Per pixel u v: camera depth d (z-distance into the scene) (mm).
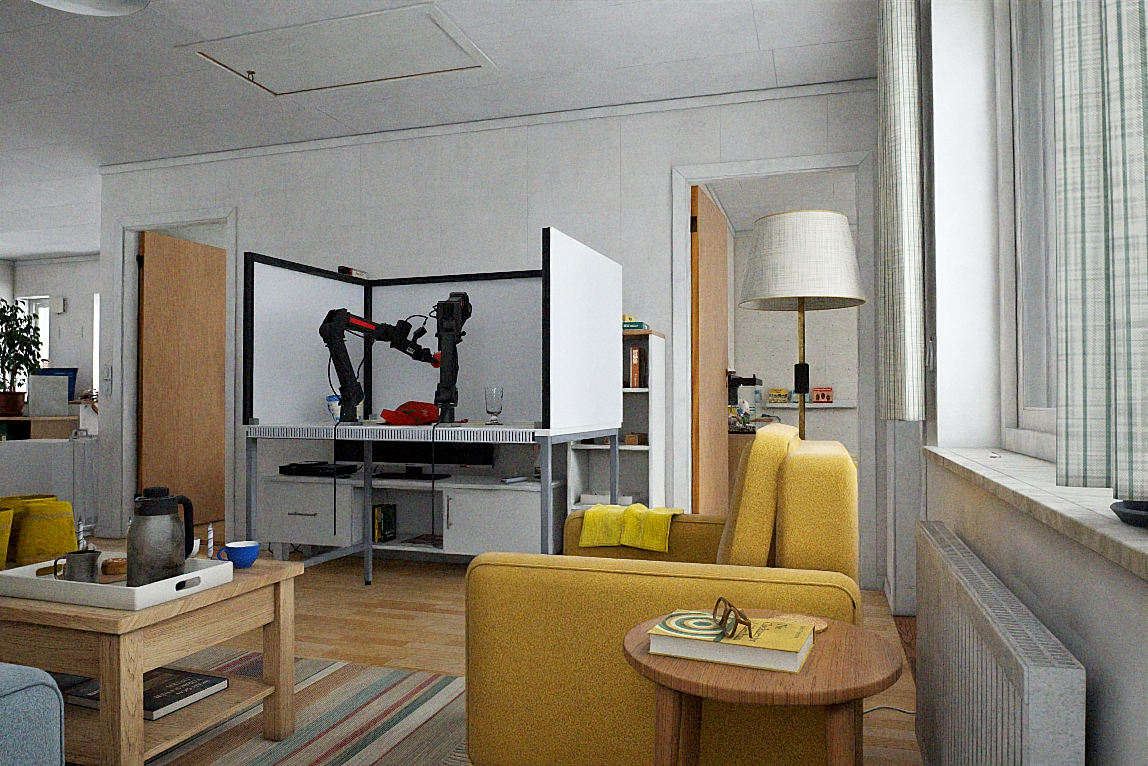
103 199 5306
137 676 1673
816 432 7228
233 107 4254
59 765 978
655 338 3904
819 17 3252
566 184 4334
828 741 1078
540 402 3690
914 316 2179
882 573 3828
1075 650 975
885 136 2246
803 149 3968
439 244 4555
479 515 3989
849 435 7143
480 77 3878
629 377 4191
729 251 7130
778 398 7286
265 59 3650
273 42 3474
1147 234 478
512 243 4422
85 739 1775
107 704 1642
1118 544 725
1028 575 1202
